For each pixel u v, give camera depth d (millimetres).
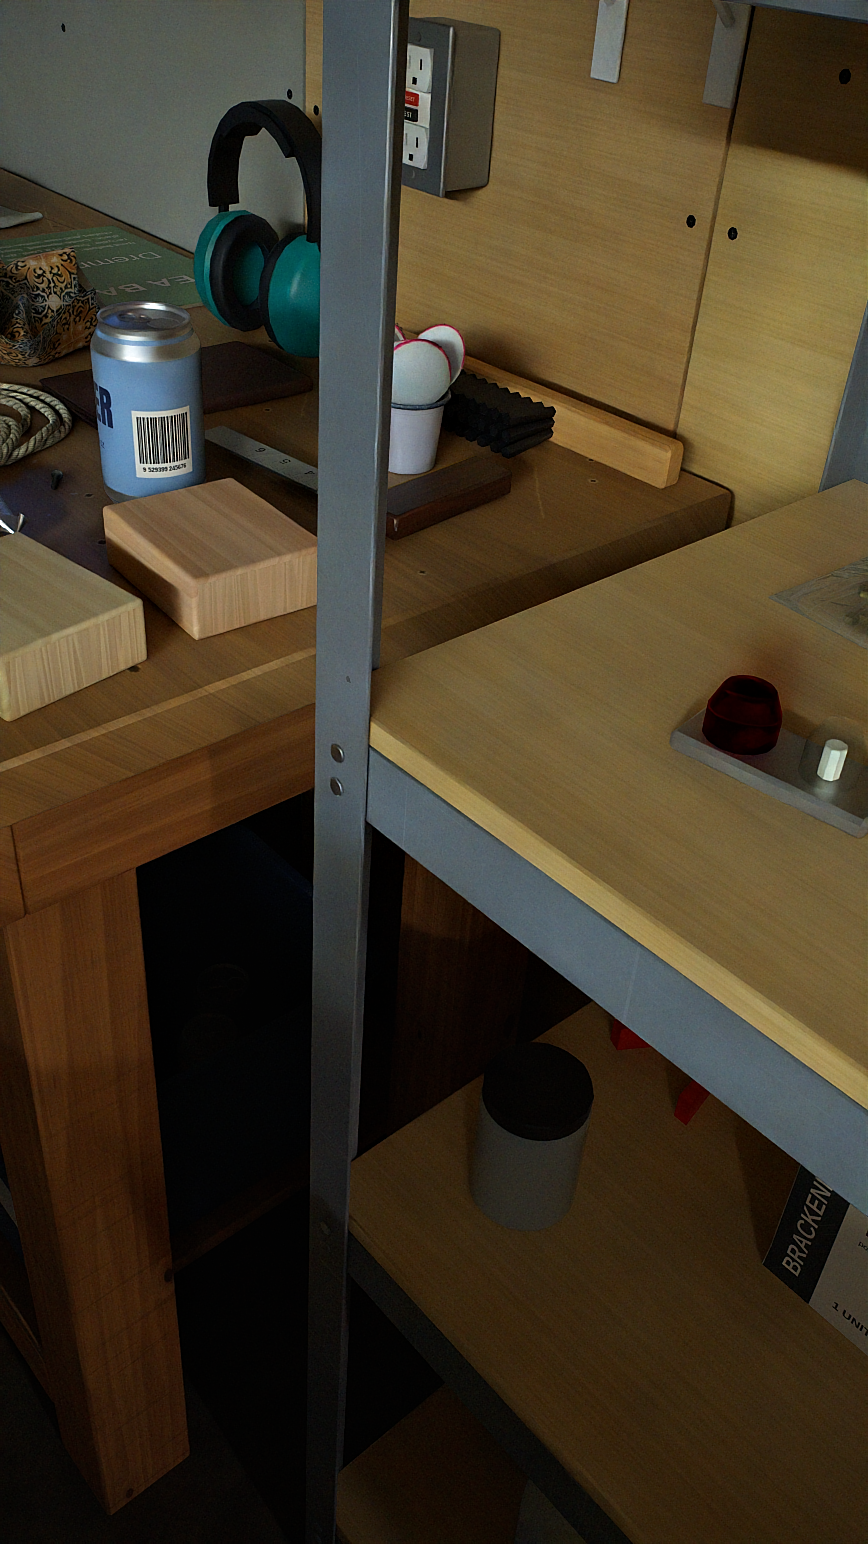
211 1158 1212
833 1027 455
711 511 922
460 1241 809
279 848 1696
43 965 792
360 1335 1348
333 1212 825
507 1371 743
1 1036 854
